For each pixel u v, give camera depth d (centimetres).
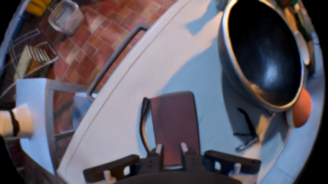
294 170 17.7
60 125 119.6
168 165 28.1
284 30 20.1
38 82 37.8
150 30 32.4
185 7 32.3
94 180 6.9
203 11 31.9
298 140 25.4
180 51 31.4
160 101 28.7
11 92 134.3
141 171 6.8
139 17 122.6
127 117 31.0
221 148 29.0
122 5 125.4
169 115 28.3
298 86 17.3
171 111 28.4
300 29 24.3
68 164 30.9
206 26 31.5
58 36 129.1
